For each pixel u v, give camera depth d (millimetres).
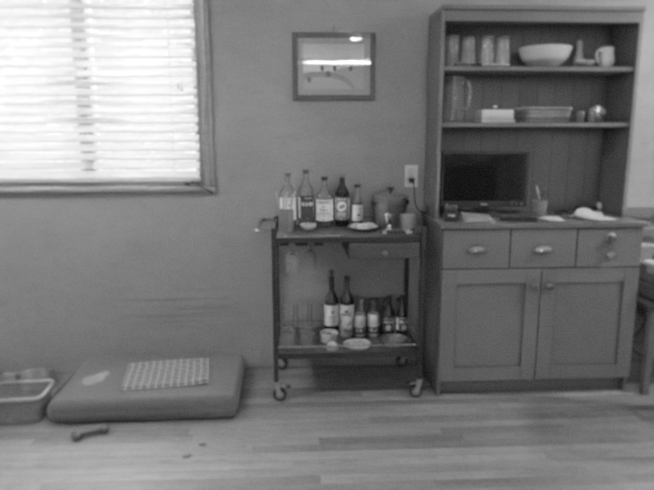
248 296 3239
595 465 2333
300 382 3115
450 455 2408
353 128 3100
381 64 3047
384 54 3039
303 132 3091
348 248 2795
